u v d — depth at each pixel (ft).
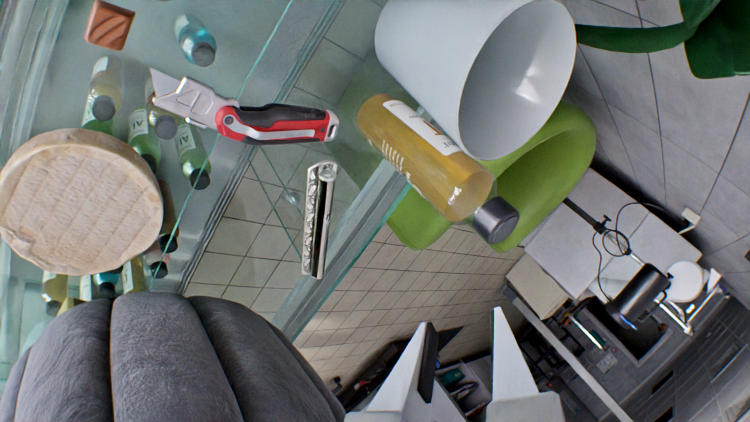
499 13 0.666
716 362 10.446
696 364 13.097
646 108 2.593
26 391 0.669
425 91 0.844
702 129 2.035
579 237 6.865
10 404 0.711
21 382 0.780
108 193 0.819
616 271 6.177
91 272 0.906
